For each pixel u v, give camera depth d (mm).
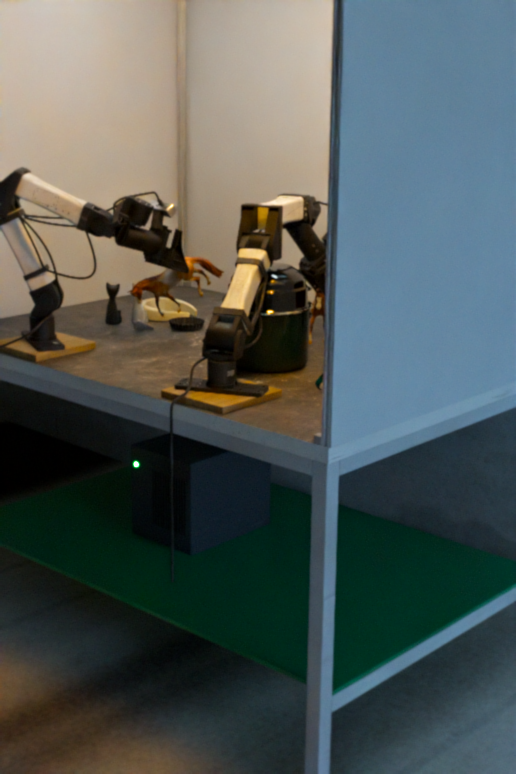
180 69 3717
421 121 2364
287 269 2860
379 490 3759
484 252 2626
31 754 2714
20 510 3501
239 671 3086
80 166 3522
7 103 3295
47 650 3179
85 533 3343
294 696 2970
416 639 2769
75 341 3088
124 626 3316
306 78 3422
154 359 2993
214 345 2646
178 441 3314
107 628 3303
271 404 2631
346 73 2169
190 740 2777
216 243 3783
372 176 2282
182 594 2980
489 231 2625
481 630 3319
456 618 2875
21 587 3544
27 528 3372
